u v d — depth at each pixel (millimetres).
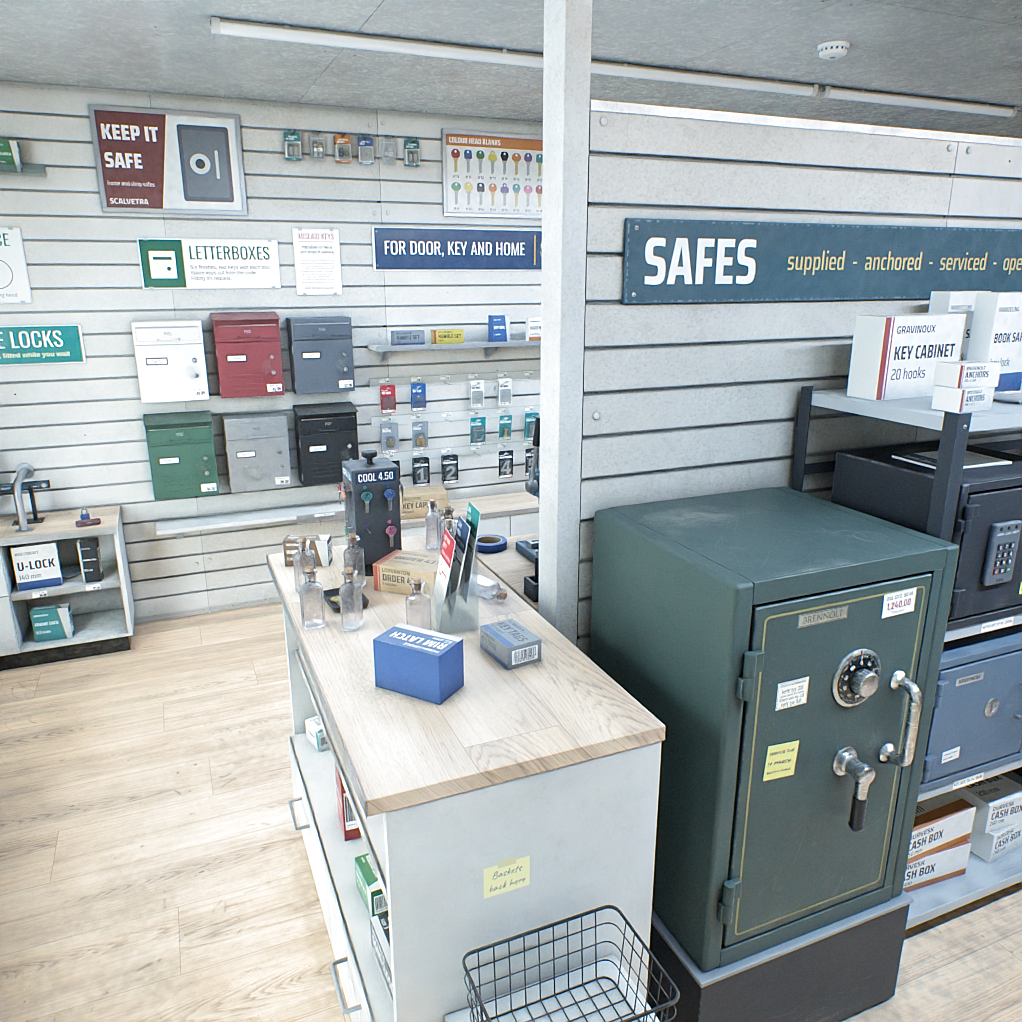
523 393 4538
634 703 1490
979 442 2365
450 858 1312
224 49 2815
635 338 1821
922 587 1604
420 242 4085
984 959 2055
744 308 1916
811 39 2704
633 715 1450
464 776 1276
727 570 1480
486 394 4451
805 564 1511
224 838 2500
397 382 4232
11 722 3148
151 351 3614
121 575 3621
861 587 1538
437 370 4305
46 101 3341
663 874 1756
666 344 1870
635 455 1904
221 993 1961
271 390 3862
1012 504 1761
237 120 3620
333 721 1431
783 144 1841
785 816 1623
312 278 3928
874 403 1833
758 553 1571
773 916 1692
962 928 2153
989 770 2006
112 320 3644
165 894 2274
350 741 1370
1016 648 1906
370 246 4002
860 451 1998
